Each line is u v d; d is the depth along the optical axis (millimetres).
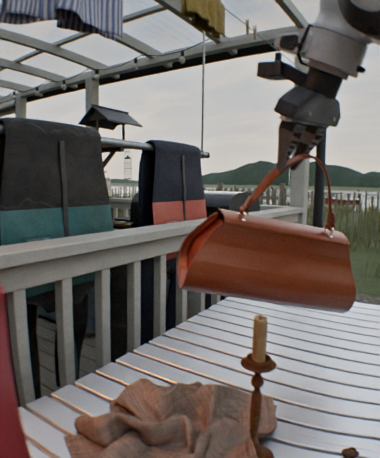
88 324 2521
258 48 2646
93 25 862
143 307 1281
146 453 431
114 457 397
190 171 1474
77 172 1011
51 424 490
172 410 508
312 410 526
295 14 2035
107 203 1110
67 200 983
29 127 890
